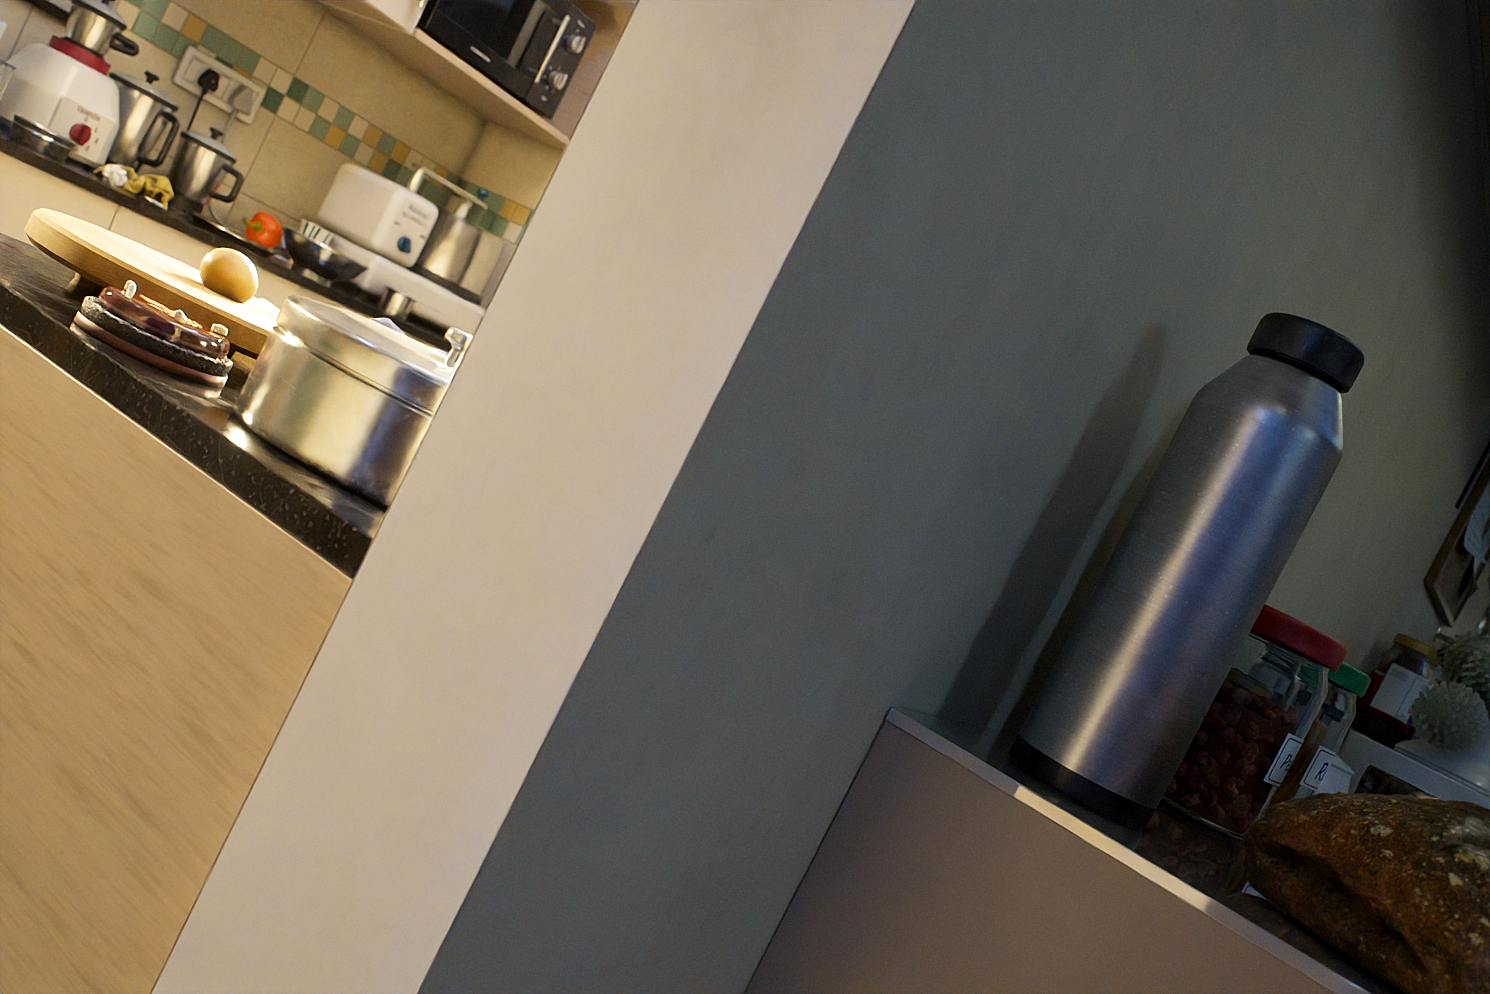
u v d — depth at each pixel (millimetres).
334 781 556
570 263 549
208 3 3050
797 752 674
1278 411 712
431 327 3600
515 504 538
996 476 717
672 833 612
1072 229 665
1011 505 748
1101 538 881
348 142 3467
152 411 692
